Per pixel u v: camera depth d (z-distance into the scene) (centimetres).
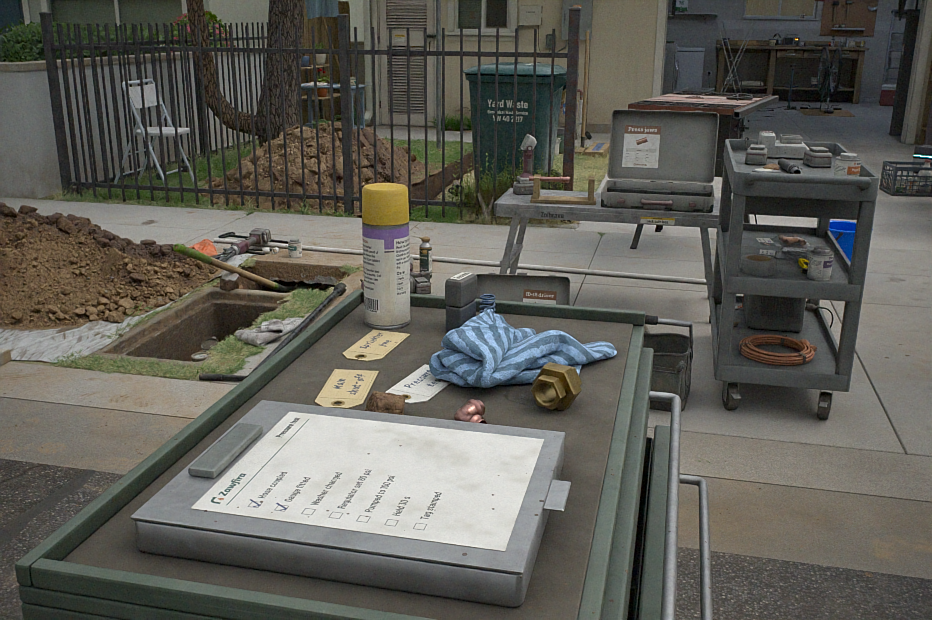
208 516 74.1
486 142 641.2
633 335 129.0
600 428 98.6
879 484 271.5
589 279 479.6
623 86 1074.8
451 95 1124.8
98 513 78.9
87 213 629.5
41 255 457.2
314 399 105.5
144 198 685.2
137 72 757.5
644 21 1048.3
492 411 102.7
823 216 310.8
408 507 75.6
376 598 69.5
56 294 424.9
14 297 423.2
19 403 324.4
